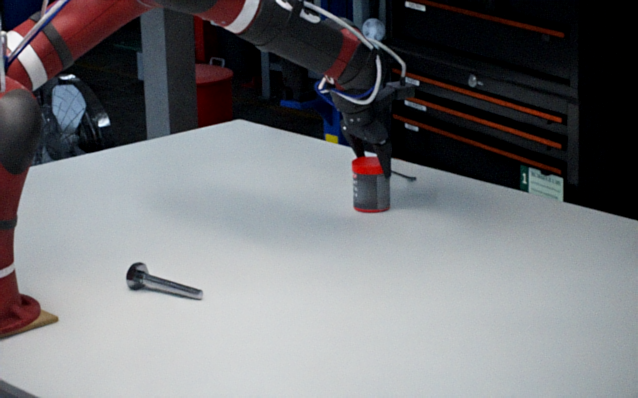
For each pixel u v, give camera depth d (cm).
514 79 379.9
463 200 368.3
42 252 343.7
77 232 355.2
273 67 793.9
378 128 354.2
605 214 356.3
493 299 311.3
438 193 373.6
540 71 375.3
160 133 580.5
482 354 287.0
